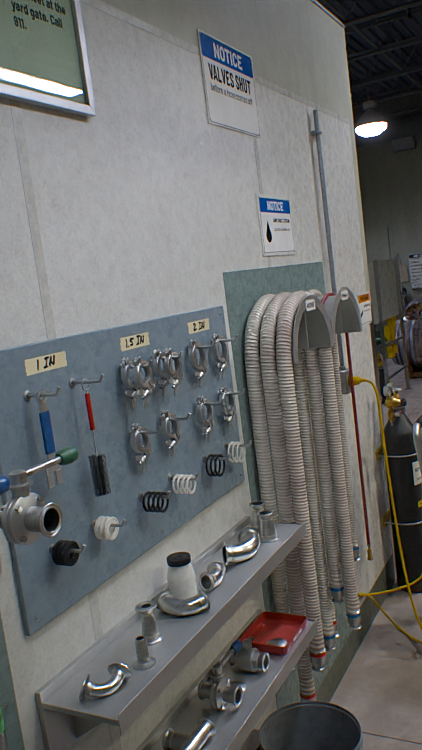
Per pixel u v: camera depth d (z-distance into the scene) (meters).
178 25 2.037
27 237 1.439
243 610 2.208
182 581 1.735
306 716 2.260
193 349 1.929
